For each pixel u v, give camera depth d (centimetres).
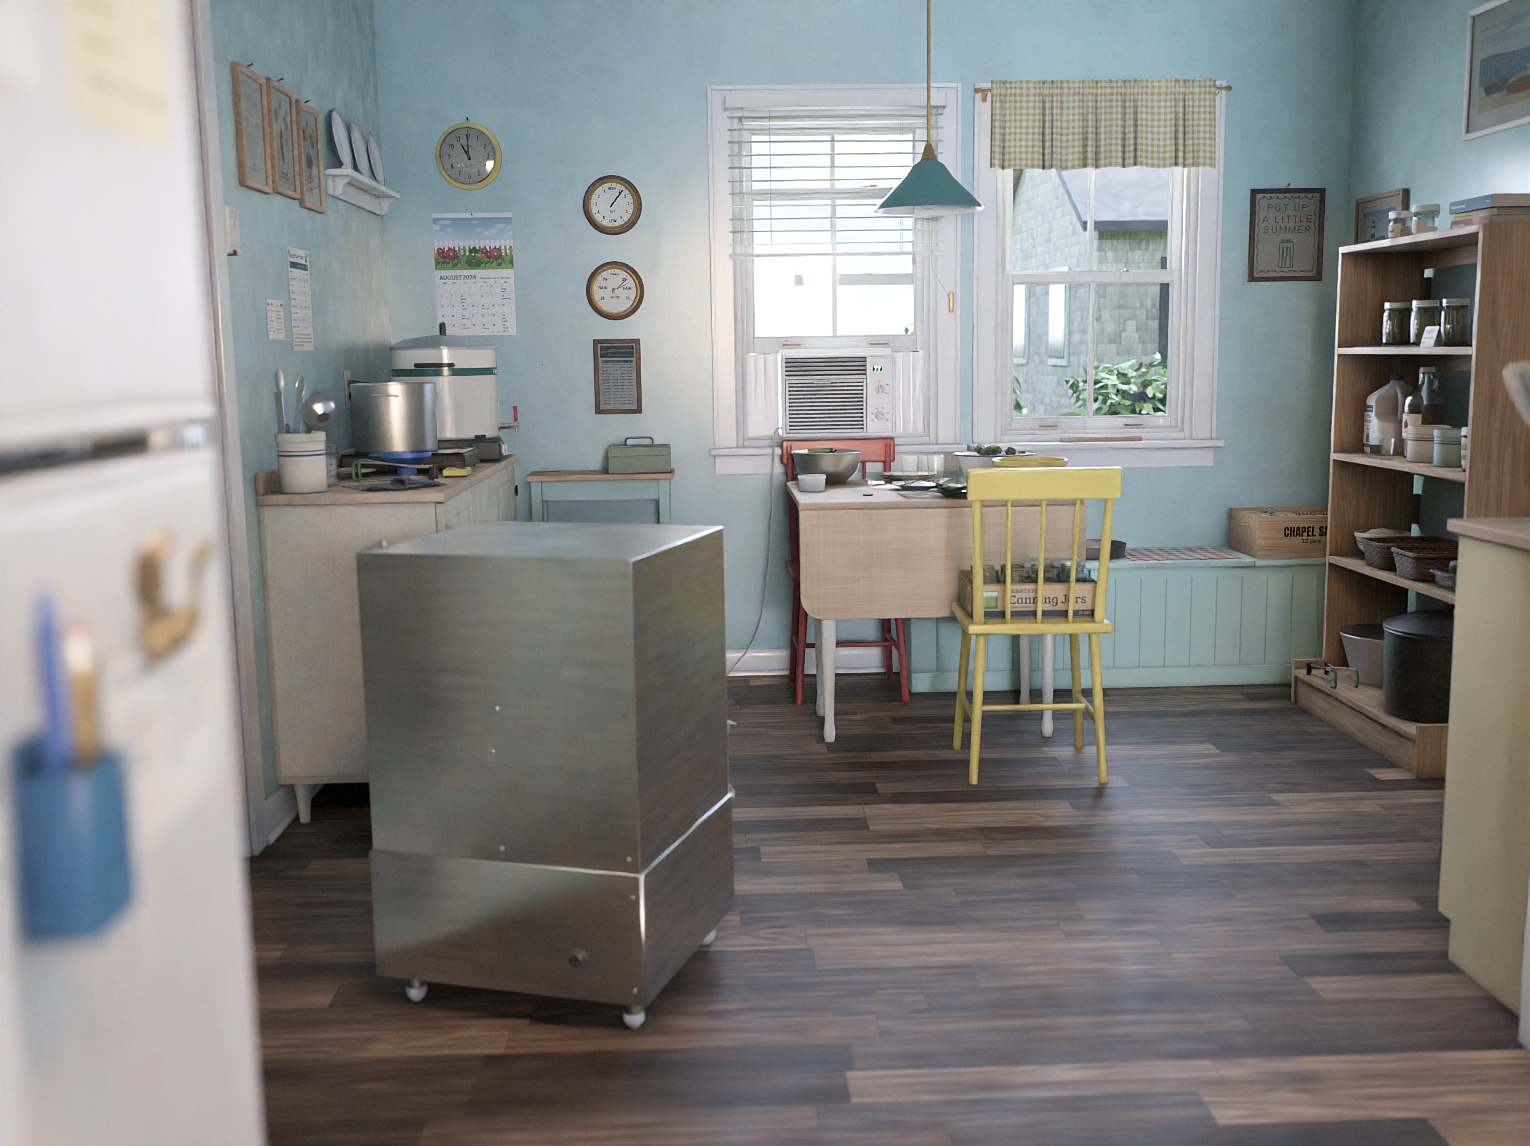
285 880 345.1
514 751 260.0
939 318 539.1
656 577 259.8
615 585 249.7
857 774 423.9
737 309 537.8
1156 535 556.1
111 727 69.9
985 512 442.7
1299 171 537.9
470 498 417.7
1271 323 545.8
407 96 522.1
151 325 77.5
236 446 352.7
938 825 377.5
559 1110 238.3
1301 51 531.6
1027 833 370.2
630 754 253.6
